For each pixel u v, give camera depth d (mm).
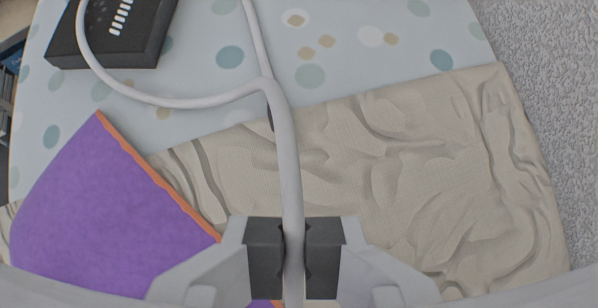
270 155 180
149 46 176
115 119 186
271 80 113
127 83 192
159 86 192
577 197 186
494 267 168
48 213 148
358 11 208
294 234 86
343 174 179
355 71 197
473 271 167
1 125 1045
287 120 94
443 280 166
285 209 86
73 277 147
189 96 190
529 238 171
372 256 72
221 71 195
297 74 195
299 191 87
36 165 177
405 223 174
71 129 184
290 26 203
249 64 196
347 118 187
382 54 200
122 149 169
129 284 158
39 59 197
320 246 78
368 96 190
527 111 238
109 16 178
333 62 198
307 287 83
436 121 188
